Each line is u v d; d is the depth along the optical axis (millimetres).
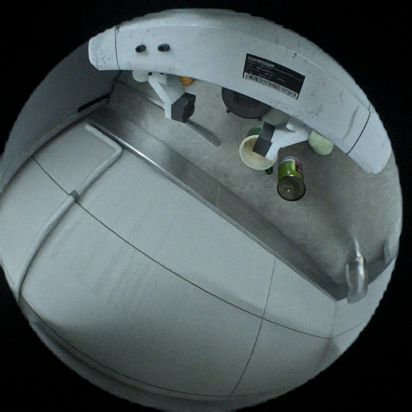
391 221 419
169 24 52
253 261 593
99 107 543
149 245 453
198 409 151
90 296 322
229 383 332
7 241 232
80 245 364
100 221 418
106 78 430
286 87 65
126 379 241
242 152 463
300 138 94
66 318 262
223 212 594
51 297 266
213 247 543
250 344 433
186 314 408
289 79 61
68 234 358
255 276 567
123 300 357
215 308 451
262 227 654
